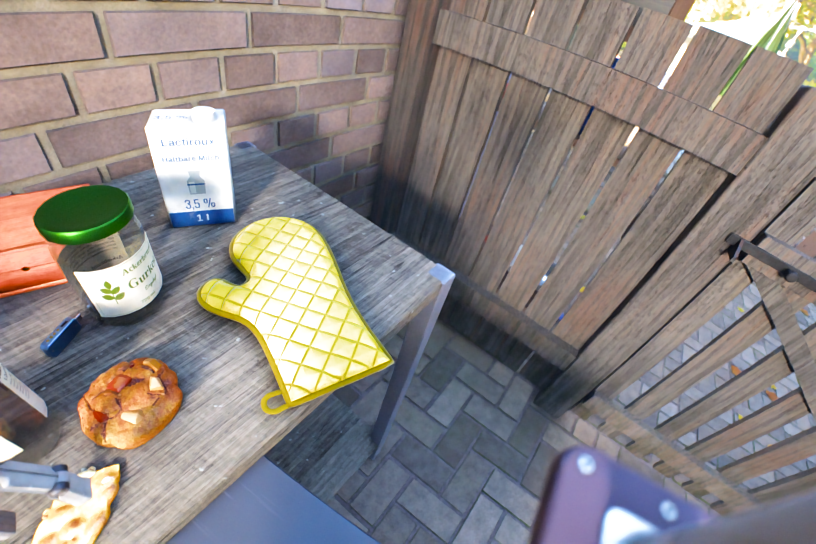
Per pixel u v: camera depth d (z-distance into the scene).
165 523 0.241
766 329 0.771
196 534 0.267
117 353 0.329
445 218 1.249
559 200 0.971
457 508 1.026
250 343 0.378
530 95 0.880
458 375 1.394
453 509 1.024
